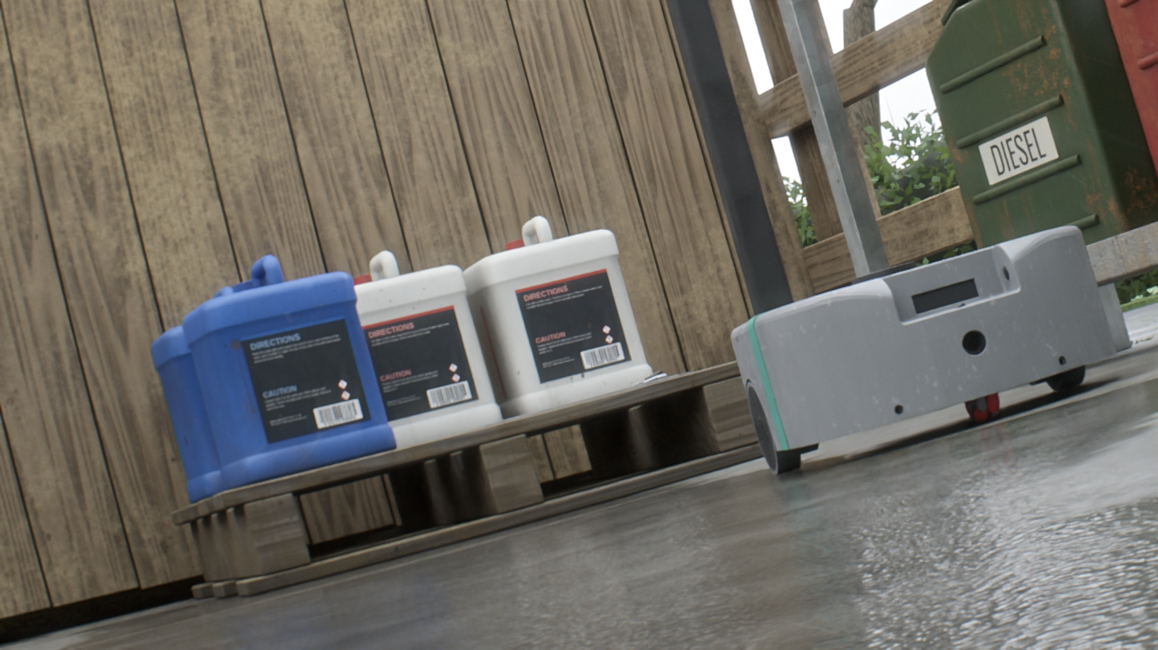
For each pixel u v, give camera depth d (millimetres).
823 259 4025
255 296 2947
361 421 2972
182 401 3153
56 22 3554
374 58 3826
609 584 1231
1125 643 498
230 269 3585
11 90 3480
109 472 3387
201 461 3129
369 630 1368
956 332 2030
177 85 3630
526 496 2951
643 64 4085
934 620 650
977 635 588
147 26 3633
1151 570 616
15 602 3236
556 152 3948
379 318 3285
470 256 3808
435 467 3182
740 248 2208
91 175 3511
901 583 790
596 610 1059
